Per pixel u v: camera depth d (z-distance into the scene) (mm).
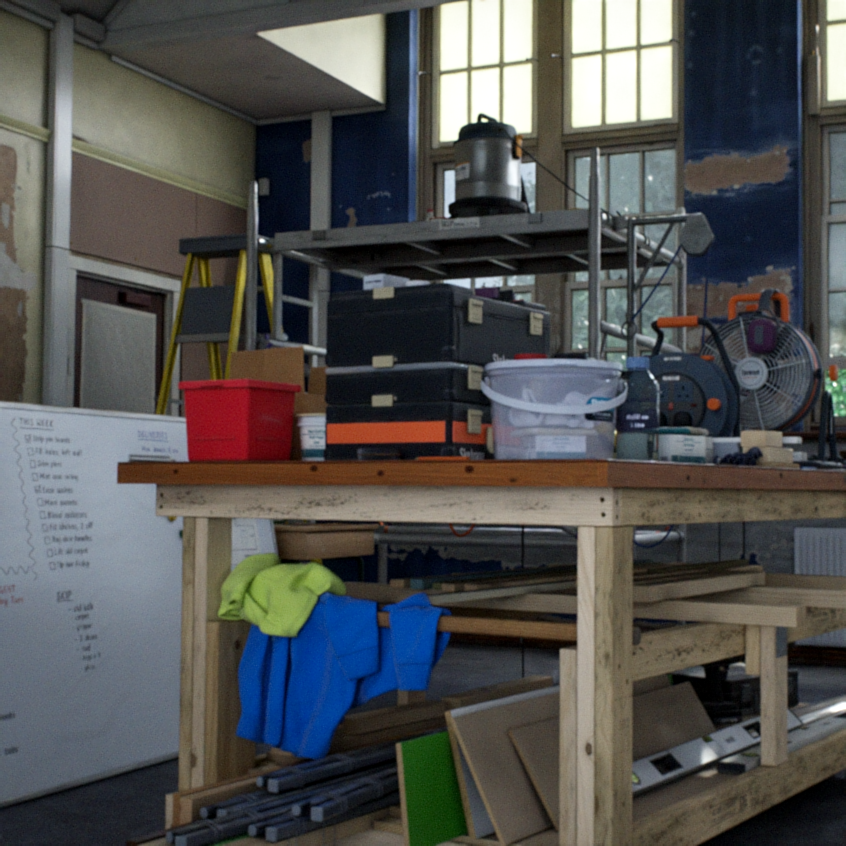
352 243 6703
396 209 8542
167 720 4672
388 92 8602
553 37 8325
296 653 3161
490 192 6521
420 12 8694
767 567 7509
